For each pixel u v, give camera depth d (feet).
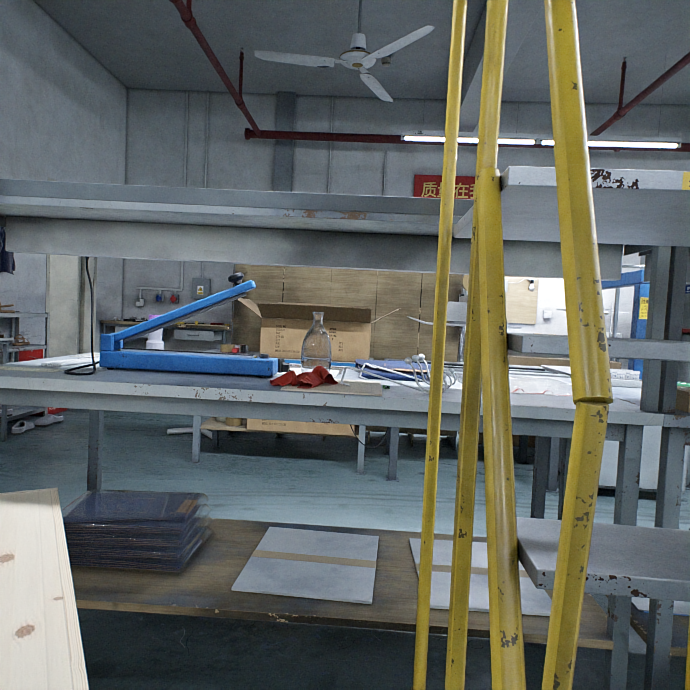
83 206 4.675
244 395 4.687
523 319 21.764
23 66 15.816
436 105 21.591
